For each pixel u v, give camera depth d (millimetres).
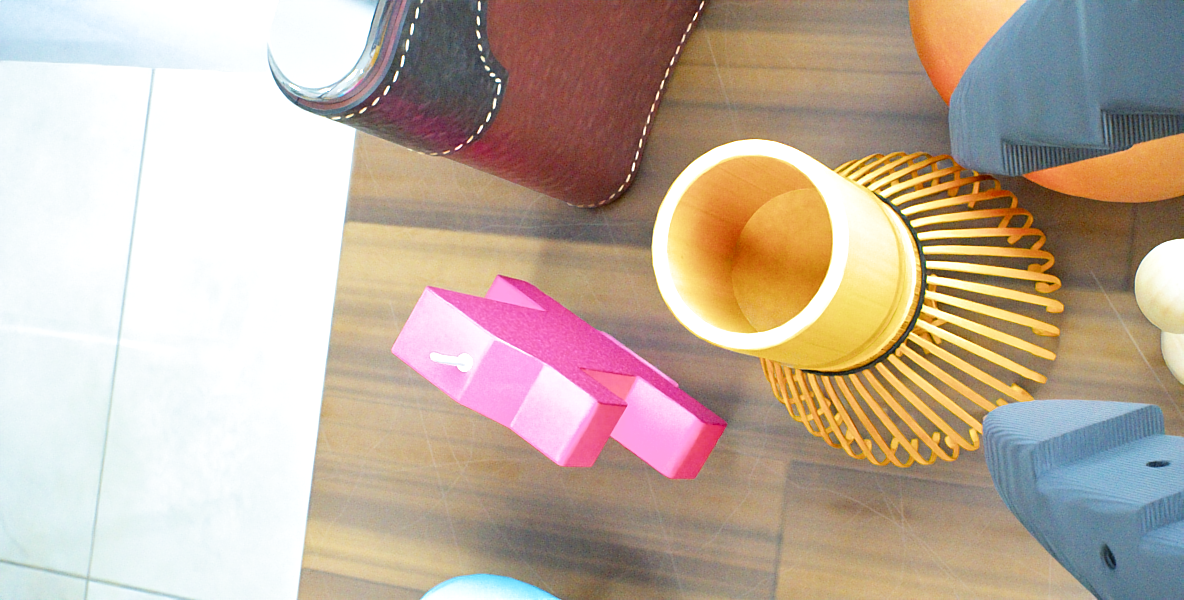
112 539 1590
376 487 388
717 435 338
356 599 388
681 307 242
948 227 339
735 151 241
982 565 331
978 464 333
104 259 1619
